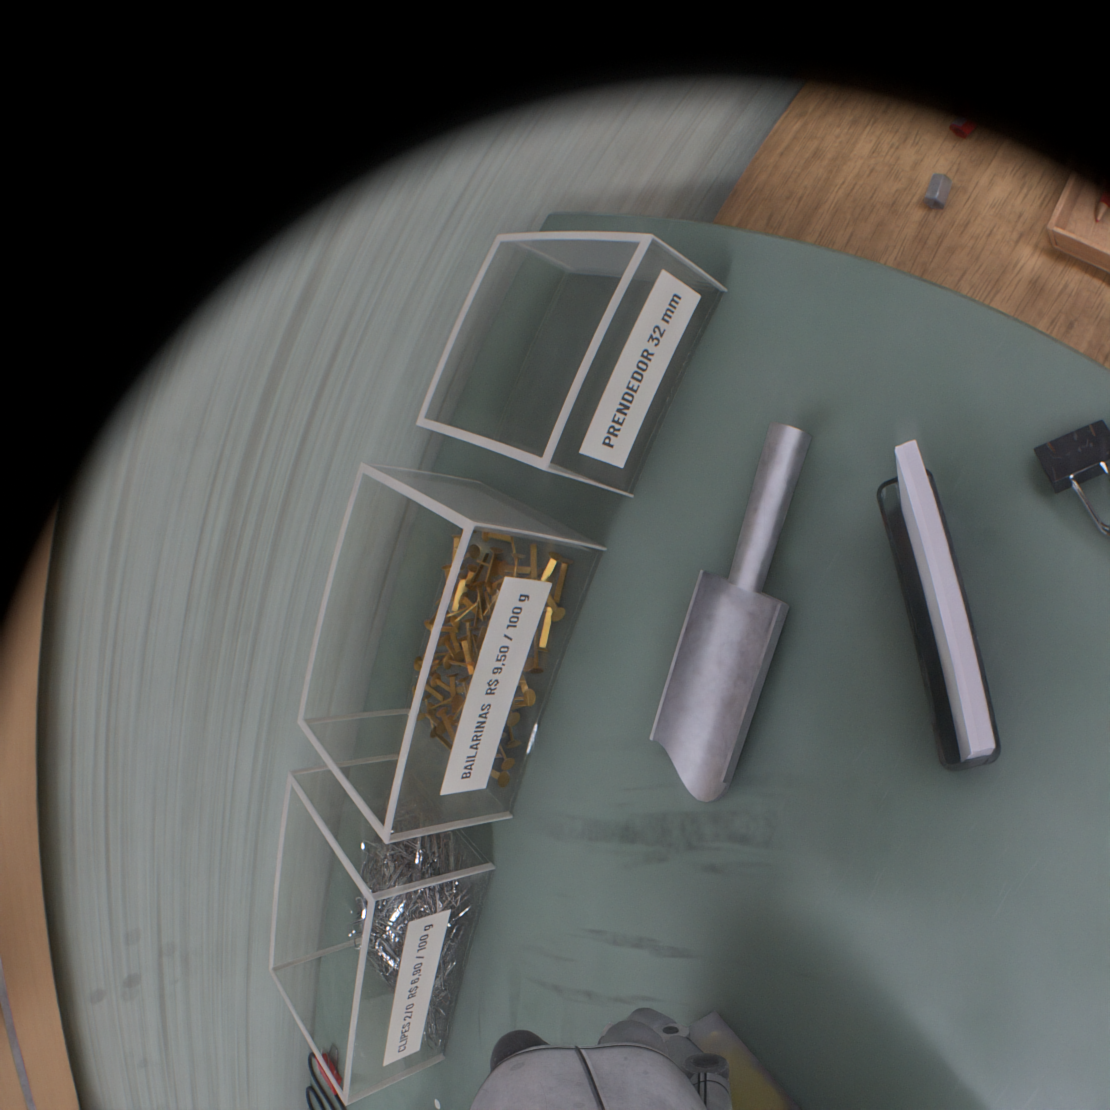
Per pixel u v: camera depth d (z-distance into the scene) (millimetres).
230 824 425
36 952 289
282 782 449
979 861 259
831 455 248
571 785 358
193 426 228
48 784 265
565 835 367
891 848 277
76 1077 379
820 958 304
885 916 285
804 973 310
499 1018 428
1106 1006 242
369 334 279
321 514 345
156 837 369
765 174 325
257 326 216
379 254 240
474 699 310
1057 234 235
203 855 416
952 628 193
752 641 286
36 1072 319
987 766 249
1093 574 208
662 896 342
